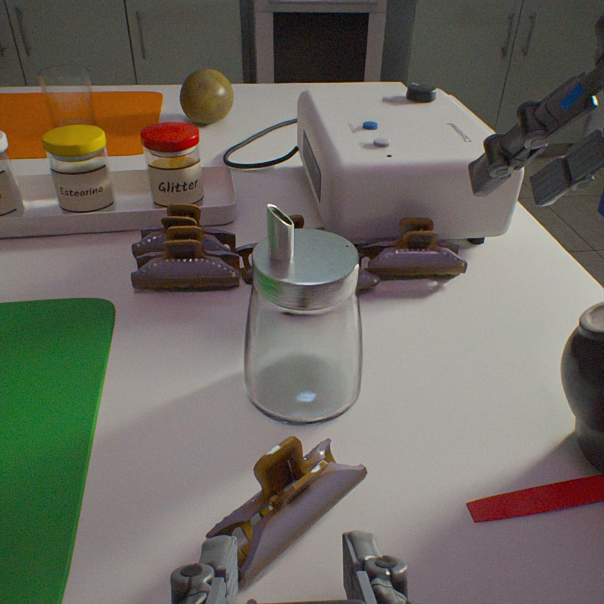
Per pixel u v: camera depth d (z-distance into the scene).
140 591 0.277
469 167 0.380
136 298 0.471
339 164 0.483
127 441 0.351
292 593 0.278
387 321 0.456
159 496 0.320
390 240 0.524
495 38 2.439
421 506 0.320
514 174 0.501
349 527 0.308
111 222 0.548
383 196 0.493
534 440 0.361
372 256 0.514
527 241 0.568
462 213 0.516
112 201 0.574
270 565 0.289
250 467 0.338
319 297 0.309
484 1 2.344
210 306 0.465
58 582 0.278
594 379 0.305
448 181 0.494
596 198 2.481
